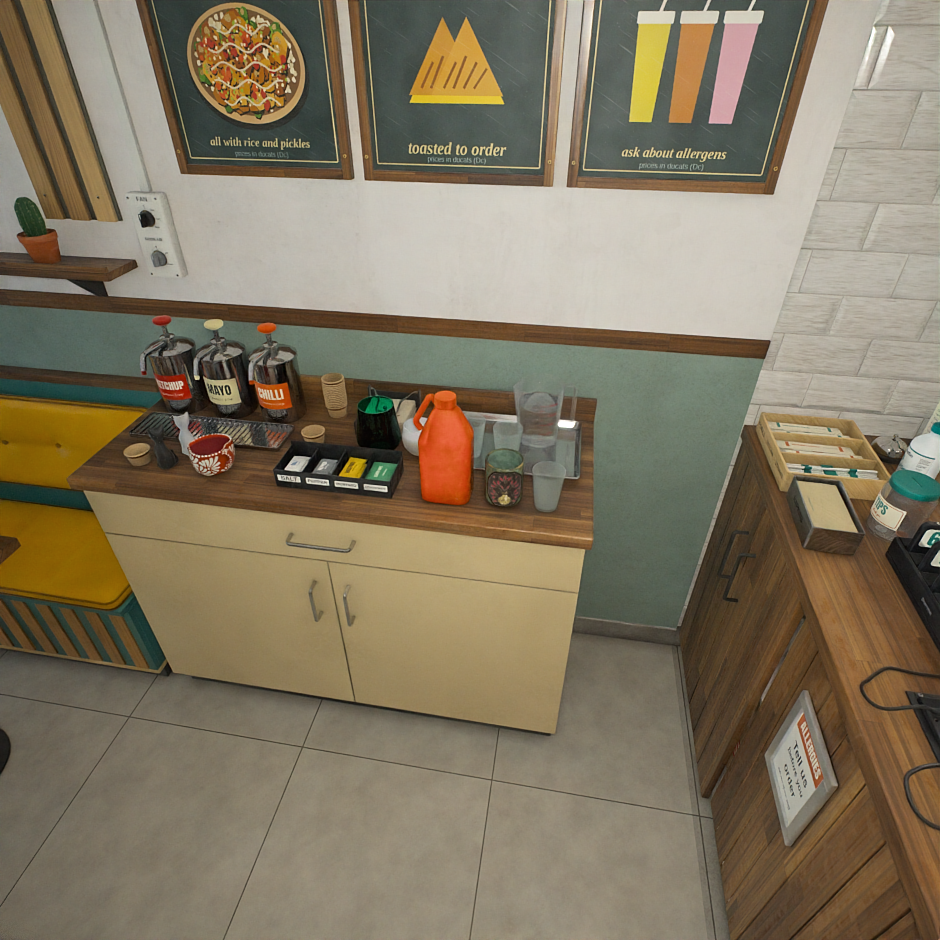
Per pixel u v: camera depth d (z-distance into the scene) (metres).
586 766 1.807
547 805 1.716
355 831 1.660
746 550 1.499
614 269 1.421
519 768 1.802
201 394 1.694
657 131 1.230
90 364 1.863
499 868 1.586
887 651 1.007
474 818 1.687
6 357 1.905
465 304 1.536
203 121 1.370
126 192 1.515
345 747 1.856
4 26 1.315
